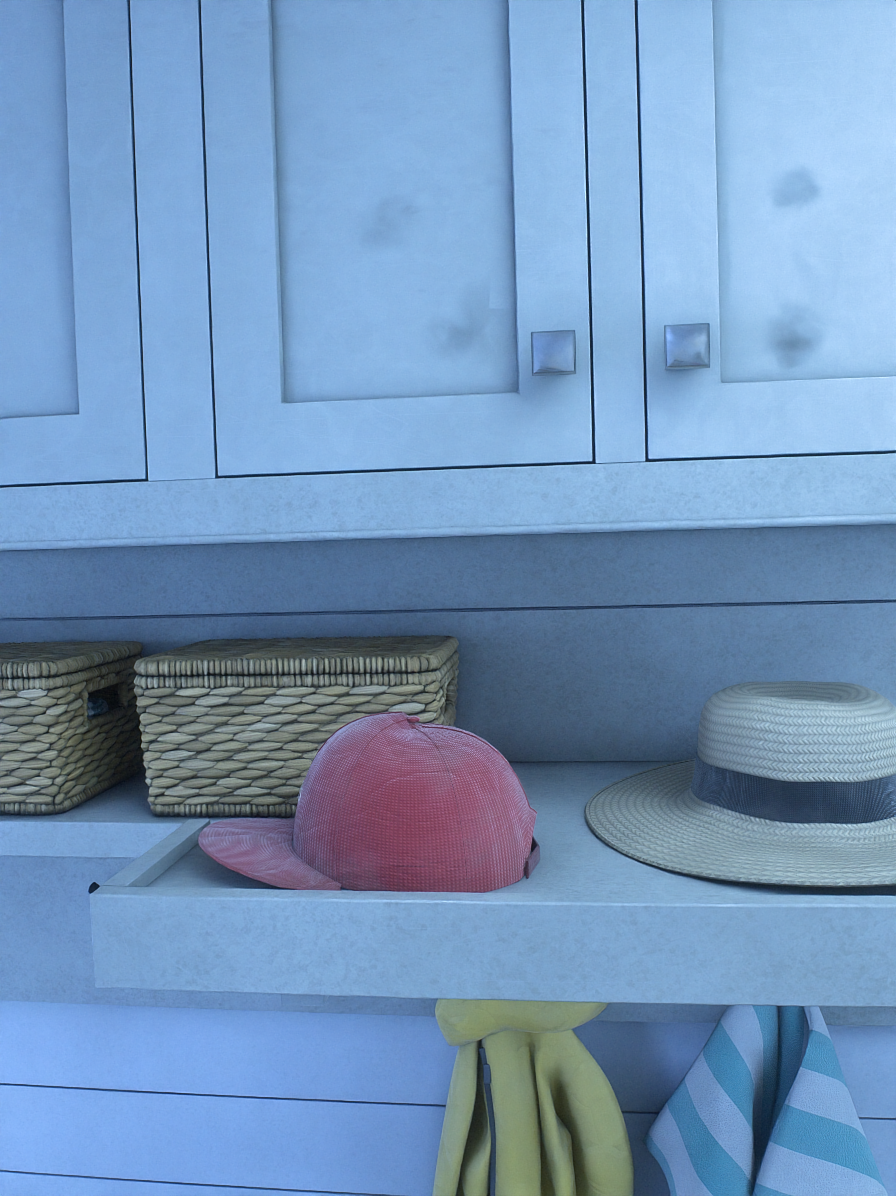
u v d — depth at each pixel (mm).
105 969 710
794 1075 1075
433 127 809
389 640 1079
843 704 823
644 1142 1134
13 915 1228
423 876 714
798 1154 1035
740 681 1115
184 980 703
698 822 844
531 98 790
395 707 917
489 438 812
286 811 940
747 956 654
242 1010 1221
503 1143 1082
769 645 1108
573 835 861
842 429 778
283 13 818
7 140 854
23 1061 1262
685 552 1113
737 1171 1038
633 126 782
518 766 1130
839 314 781
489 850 731
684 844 793
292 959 692
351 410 824
